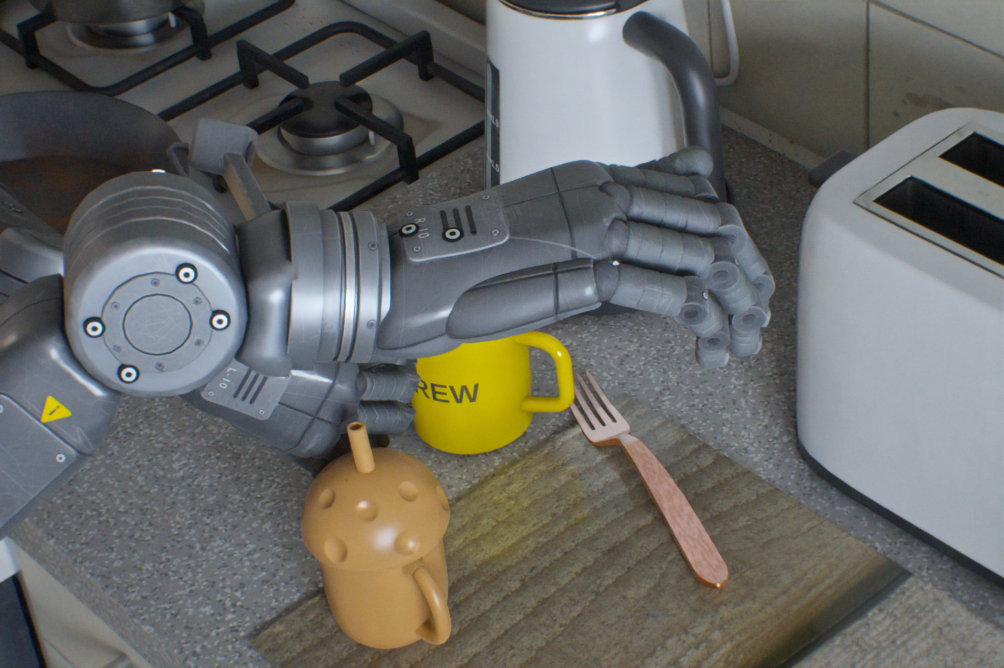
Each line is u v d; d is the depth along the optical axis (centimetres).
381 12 196.5
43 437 90.0
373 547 126.3
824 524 137.9
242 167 97.6
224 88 189.4
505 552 138.6
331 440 130.0
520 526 140.2
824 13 158.5
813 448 140.0
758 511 139.3
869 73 158.0
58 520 144.8
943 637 130.1
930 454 131.0
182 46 197.6
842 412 135.5
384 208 167.5
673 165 97.0
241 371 126.4
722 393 148.4
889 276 127.0
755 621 132.4
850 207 130.4
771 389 148.3
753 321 94.1
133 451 149.3
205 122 98.5
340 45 195.4
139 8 192.0
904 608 132.1
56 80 195.2
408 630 131.1
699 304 90.5
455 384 142.0
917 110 156.1
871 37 156.1
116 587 139.7
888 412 132.1
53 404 89.5
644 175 94.9
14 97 176.9
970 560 132.9
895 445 133.0
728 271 92.2
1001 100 149.5
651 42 143.5
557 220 90.9
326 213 91.5
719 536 138.0
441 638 129.0
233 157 98.1
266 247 90.8
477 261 90.7
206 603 138.0
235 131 98.4
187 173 166.3
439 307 90.3
